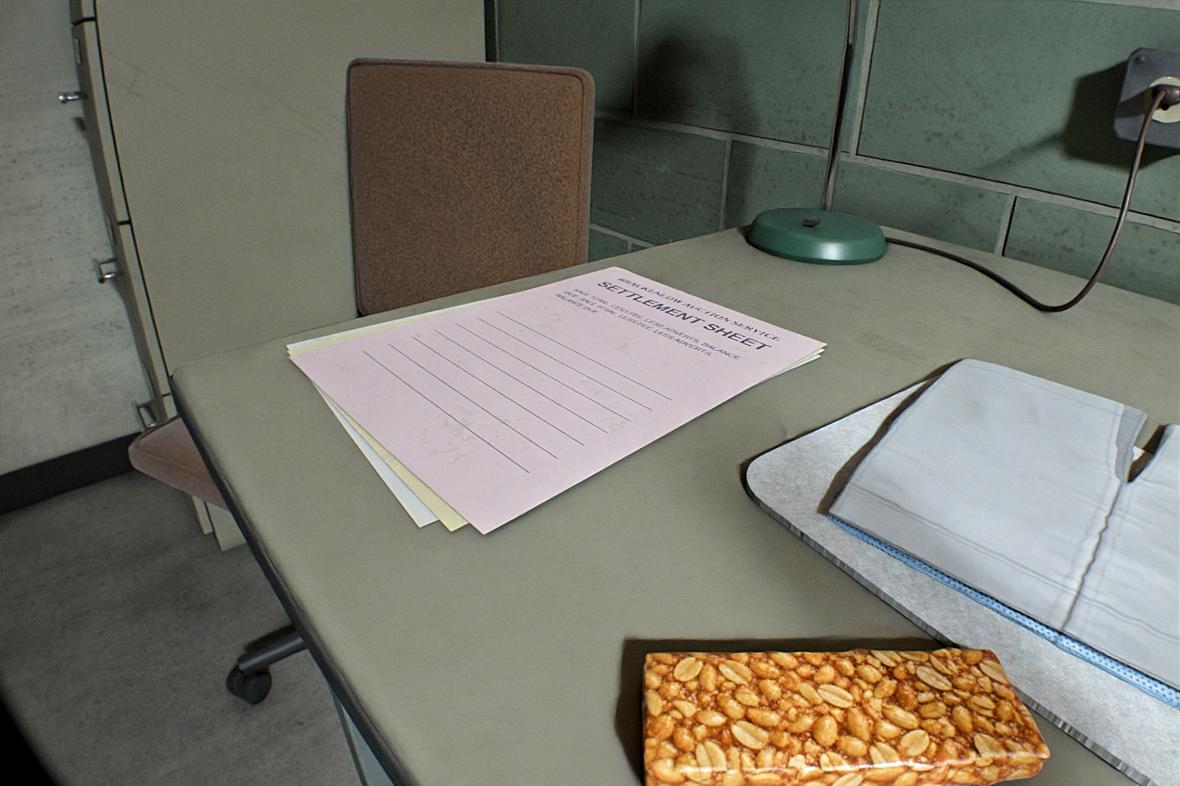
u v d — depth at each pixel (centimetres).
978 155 72.4
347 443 32.4
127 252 95.9
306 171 112.6
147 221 96.6
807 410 38.0
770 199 93.7
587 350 43.2
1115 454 33.1
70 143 114.9
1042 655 22.0
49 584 107.2
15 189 109.8
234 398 35.4
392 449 31.8
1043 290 60.8
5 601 100.8
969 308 55.1
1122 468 32.3
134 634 101.1
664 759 17.2
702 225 103.9
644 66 103.9
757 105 91.2
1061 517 28.2
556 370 40.4
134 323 115.9
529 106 91.0
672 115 102.5
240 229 107.5
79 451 131.2
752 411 37.6
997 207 72.4
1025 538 26.9
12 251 112.4
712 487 30.9
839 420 36.3
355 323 45.5
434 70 95.0
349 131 103.2
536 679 21.0
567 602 24.1
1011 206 71.5
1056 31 63.4
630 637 22.8
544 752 18.7
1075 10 61.6
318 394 36.5
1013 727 18.3
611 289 53.8
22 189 110.8
